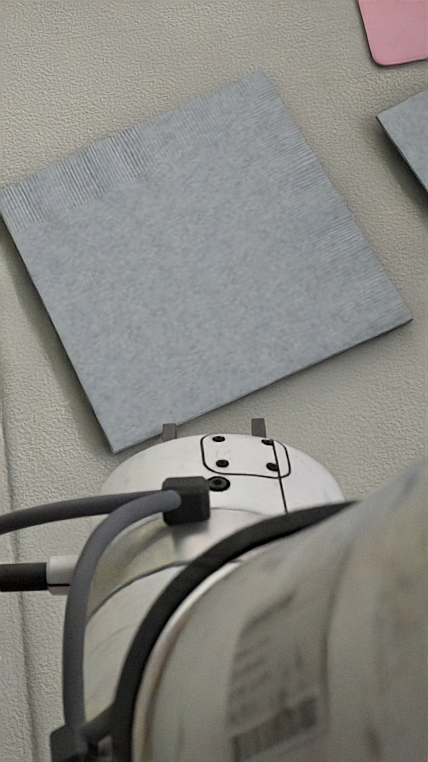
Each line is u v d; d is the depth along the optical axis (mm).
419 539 159
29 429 586
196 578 255
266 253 596
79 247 612
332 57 638
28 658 547
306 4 652
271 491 406
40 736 532
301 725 185
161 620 253
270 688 199
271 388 576
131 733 250
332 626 181
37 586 422
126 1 670
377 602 168
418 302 581
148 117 641
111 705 319
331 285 584
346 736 172
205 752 222
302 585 201
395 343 575
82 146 640
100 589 378
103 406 579
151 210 614
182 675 240
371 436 560
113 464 573
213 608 243
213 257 599
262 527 256
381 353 574
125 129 640
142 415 574
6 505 575
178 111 633
